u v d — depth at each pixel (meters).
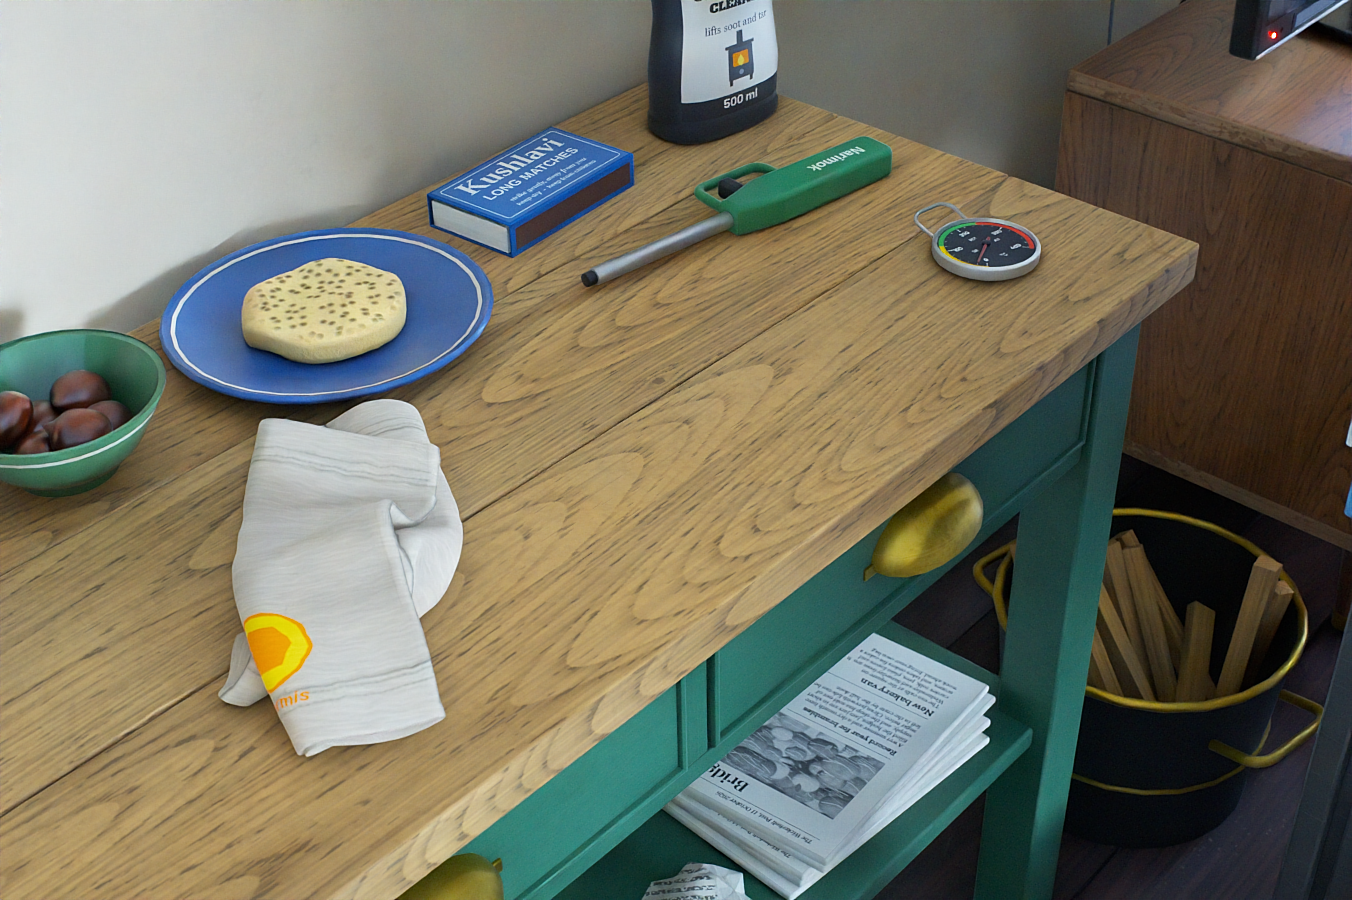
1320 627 1.787
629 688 0.799
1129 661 1.559
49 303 0.994
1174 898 1.511
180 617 0.827
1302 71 1.622
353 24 1.080
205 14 0.997
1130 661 1.560
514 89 1.205
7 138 0.934
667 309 1.035
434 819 0.729
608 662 0.802
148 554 0.864
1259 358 1.635
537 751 0.764
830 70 1.468
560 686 0.790
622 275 1.066
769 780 1.212
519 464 0.919
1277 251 1.572
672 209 1.129
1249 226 1.579
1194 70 1.623
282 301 1.000
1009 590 1.588
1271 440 1.667
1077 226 1.109
